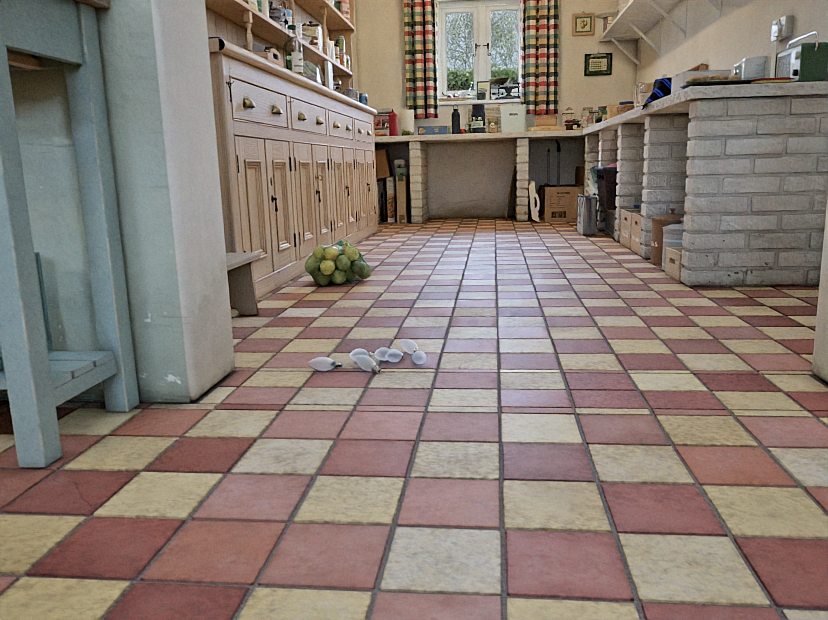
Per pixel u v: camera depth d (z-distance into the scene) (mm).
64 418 1459
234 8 3063
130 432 1370
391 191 6387
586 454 1209
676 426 1324
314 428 1364
